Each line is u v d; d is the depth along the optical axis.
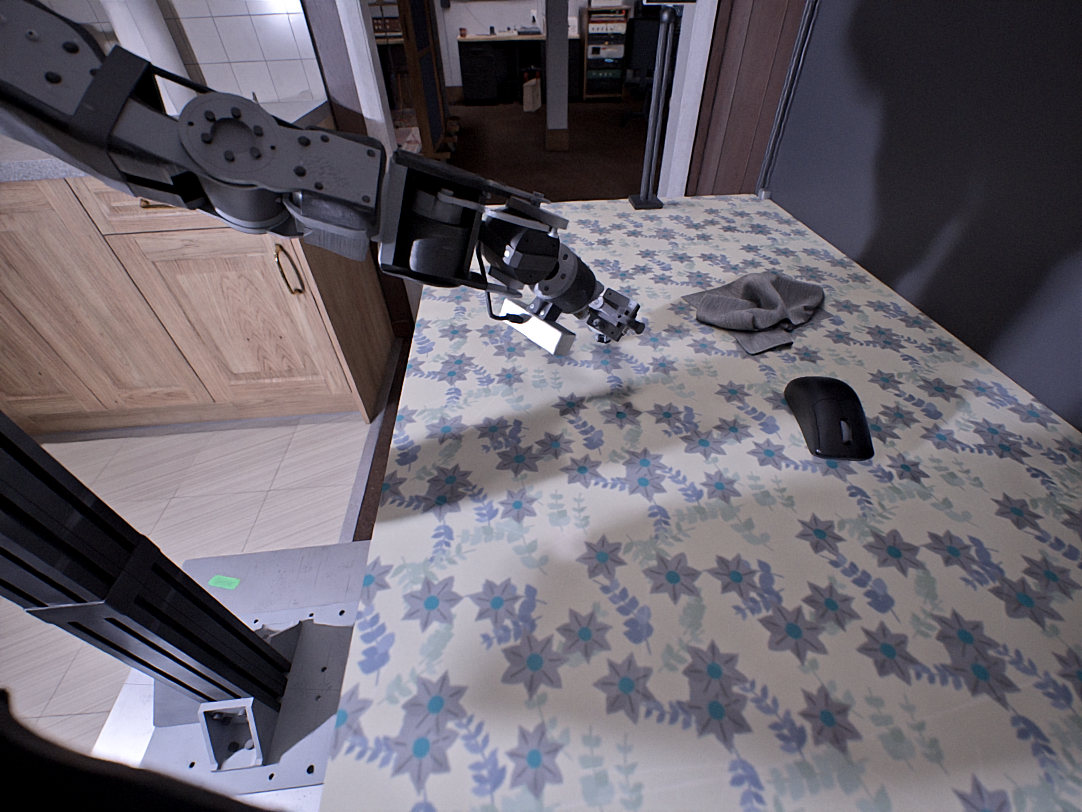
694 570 0.356
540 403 0.502
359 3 1.300
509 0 5.920
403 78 6.005
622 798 0.255
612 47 5.944
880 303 0.652
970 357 0.555
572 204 0.966
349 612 0.666
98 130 0.255
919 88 0.605
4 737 0.076
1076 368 0.458
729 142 1.472
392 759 0.269
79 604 0.345
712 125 1.582
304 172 0.296
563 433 0.468
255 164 0.285
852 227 0.749
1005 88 0.500
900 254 0.661
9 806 0.074
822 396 0.447
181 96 1.306
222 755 0.530
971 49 0.532
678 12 6.081
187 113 0.270
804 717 0.282
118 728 0.567
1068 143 0.447
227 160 0.278
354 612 0.666
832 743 0.272
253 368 1.446
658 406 0.496
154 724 0.549
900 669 0.301
